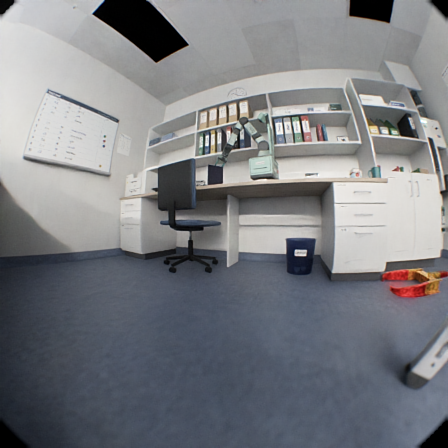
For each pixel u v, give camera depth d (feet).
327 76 5.044
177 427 0.559
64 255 4.165
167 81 6.632
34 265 3.044
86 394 0.587
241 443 0.445
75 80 3.576
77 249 4.677
